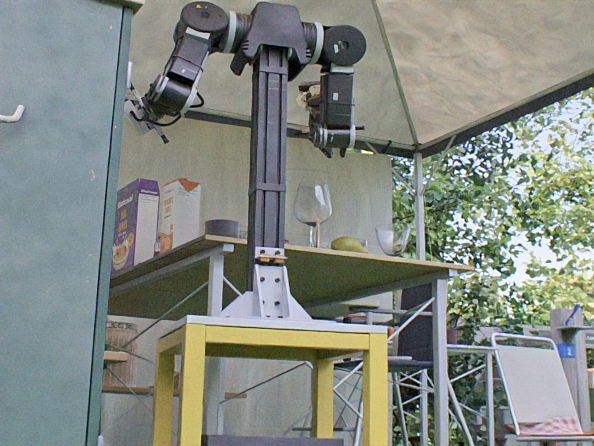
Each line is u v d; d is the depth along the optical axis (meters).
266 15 1.934
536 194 17.133
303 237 4.316
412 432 5.485
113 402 3.739
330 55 1.960
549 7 3.603
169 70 1.804
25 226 1.142
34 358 1.093
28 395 1.076
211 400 1.844
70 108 1.219
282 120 1.884
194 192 2.259
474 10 3.820
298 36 1.934
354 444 2.762
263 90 1.898
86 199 1.187
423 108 4.569
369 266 2.136
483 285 6.413
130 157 4.097
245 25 1.921
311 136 2.059
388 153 4.775
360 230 4.450
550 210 16.671
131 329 3.533
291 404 4.078
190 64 1.828
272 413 4.067
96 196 1.194
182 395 1.506
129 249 2.433
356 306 2.974
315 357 1.870
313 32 1.953
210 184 4.201
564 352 5.405
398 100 4.577
